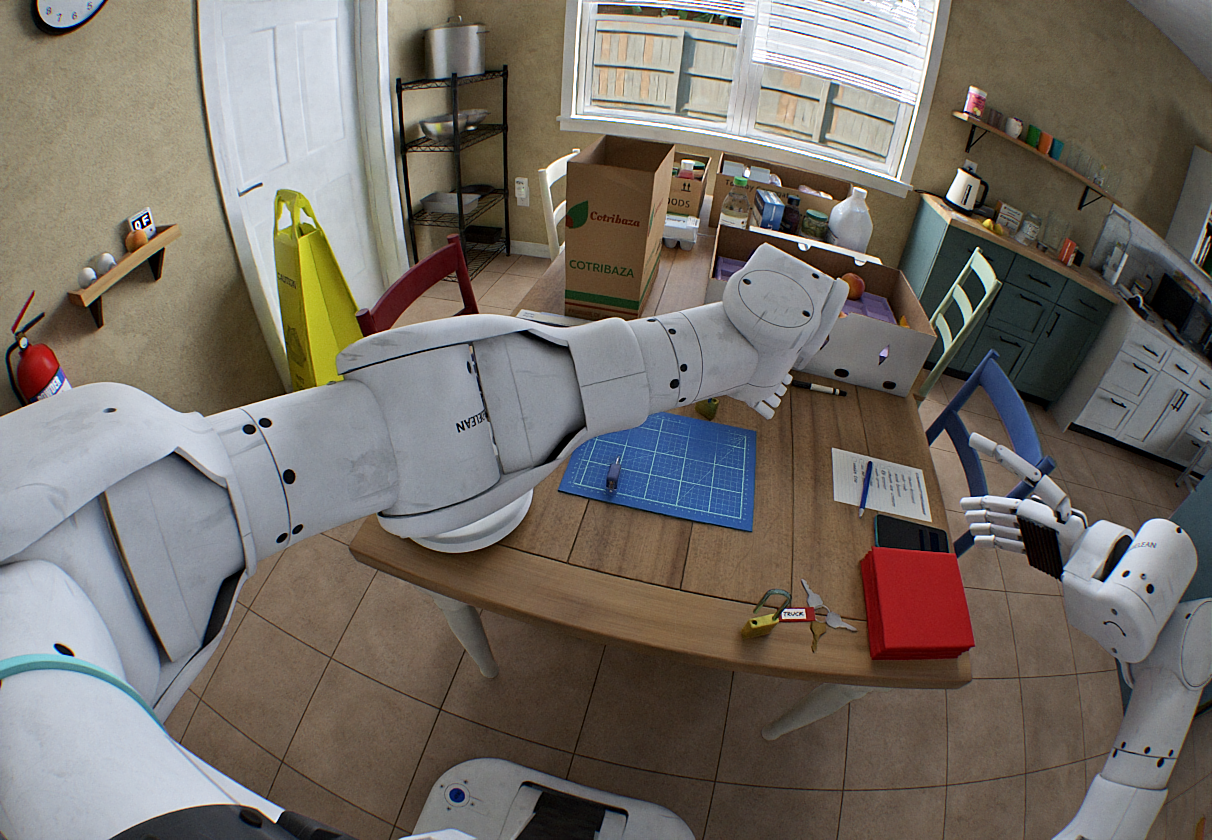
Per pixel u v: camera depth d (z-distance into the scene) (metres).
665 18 1.931
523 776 0.712
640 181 0.850
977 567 1.498
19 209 0.401
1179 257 1.537
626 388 0.344
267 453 0.204
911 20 1.537
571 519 0.706
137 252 0.795
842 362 0.973
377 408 0.258
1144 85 1.046
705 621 0.600
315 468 0.226
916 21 1.537
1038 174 1.780
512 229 2.912
